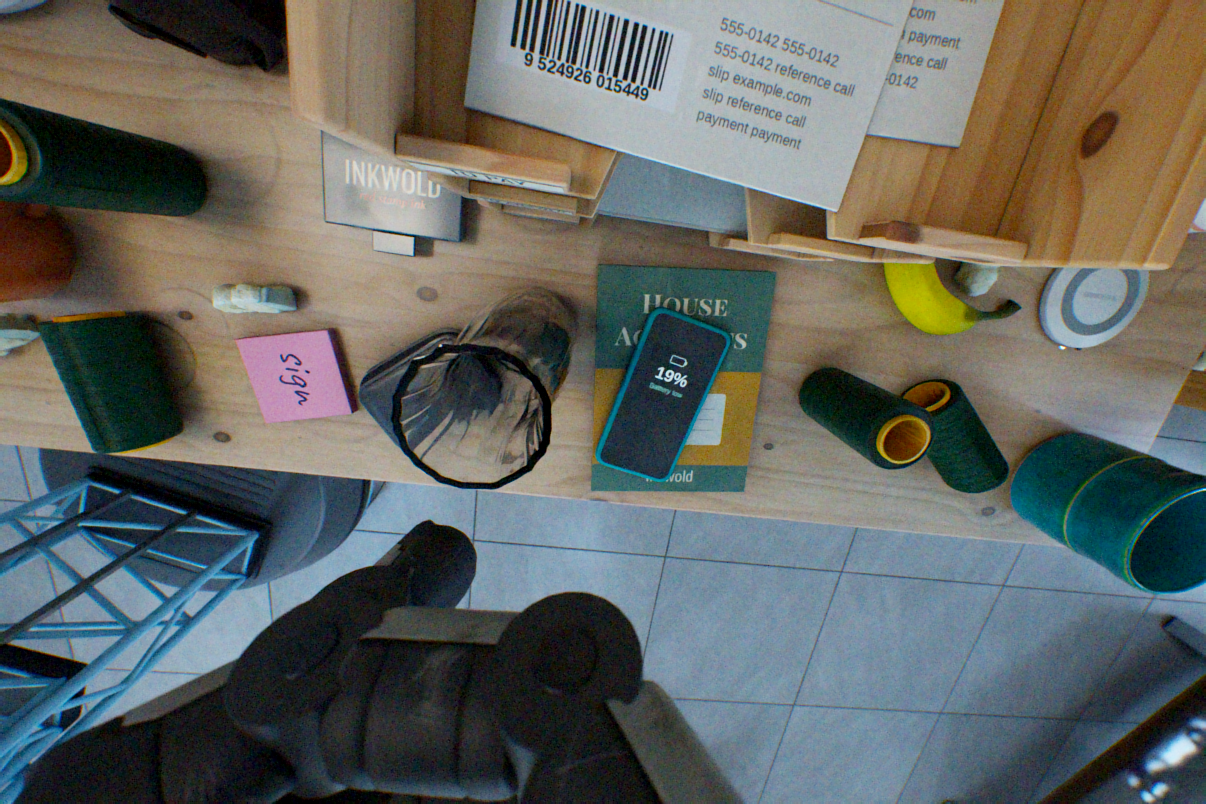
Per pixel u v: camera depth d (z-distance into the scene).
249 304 0.323
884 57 0.153
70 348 0.305
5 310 0.343
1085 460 0.391
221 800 0.056
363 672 0.062
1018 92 0.163
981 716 1.641
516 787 0.060
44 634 0.597
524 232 0.349
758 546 1.351
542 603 0.071
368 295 0.356
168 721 0.059
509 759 0.058
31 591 1.245
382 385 0.352
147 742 0.056
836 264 0.371
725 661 1.483
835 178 0.164
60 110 0.307
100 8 0.292
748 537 1.339
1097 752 1.745
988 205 0.175
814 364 0.397
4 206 0.294
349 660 0.064
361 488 0.967
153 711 0.061
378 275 0.352
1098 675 1.614
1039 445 0.434
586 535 1.302
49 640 1.297
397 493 1.224
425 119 0.154
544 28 0.145
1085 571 1.461
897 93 0.159
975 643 1.529
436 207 0.321
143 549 0.751
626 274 0.348
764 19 0.148
